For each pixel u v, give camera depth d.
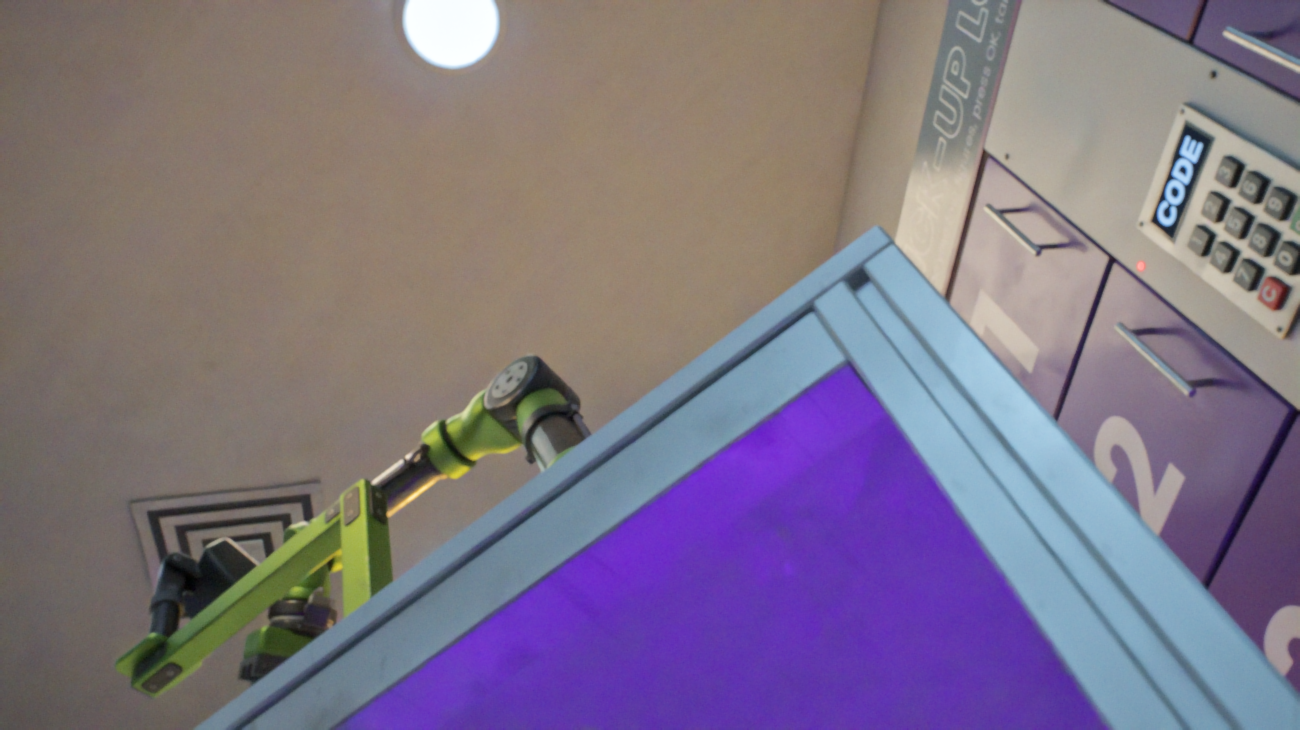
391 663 0.443
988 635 0.586
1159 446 1.082
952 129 1.411
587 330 2.729
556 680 0.516
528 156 2.419
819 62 2.467
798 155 2.593
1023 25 1.242
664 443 0.427
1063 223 1.201
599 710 0.538
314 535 1.009
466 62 2.255
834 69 2.487
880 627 0.557
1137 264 1.091
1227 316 0.981
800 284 0.434
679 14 2.319
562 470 0.451
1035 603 0.295
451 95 2.295
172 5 2.058
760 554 0.502
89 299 2.350
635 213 2.571
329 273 2.459
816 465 0.477
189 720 3.164
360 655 0.458
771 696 0.568
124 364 2.460
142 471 2.635
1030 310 1.277
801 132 2.559
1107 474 1.165
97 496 2.644
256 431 2.652
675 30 2.337
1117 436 1.144
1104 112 1.119
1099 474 0.308
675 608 0.508
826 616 0.541
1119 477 1.146
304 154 2.287
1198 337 1.018
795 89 2.491
